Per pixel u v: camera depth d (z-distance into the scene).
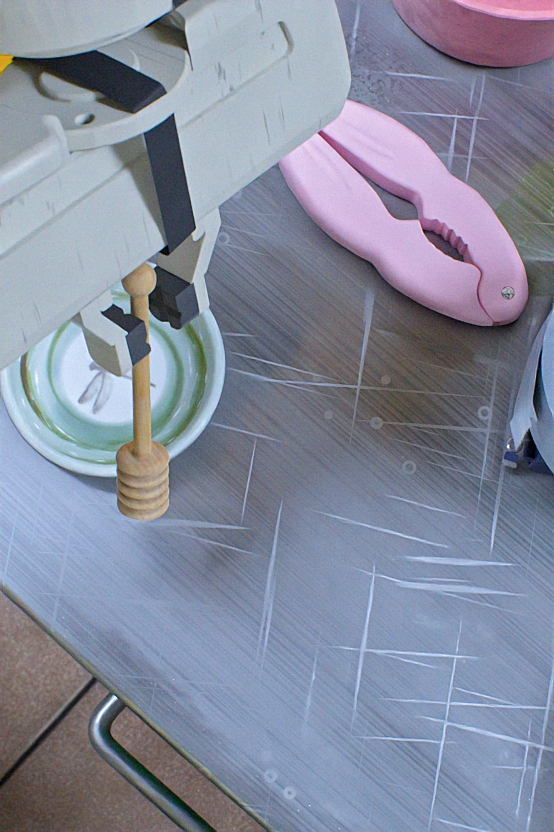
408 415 0.680
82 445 0.662
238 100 0.509
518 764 0.647
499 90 0.714
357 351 0.685
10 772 1.403
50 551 0.664
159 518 0.668
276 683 0.653
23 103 0.471
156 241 0.509
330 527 0.668
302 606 0.661
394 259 0.677
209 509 0.669
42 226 0.470
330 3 0.523
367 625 0.659
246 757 0.646
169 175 0.489
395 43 0.719
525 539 0.669
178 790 1.401
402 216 0.700
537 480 0.674
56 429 0.663
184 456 0.674
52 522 0.666
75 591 0.660
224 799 1.400
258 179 0.702
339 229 0.681
